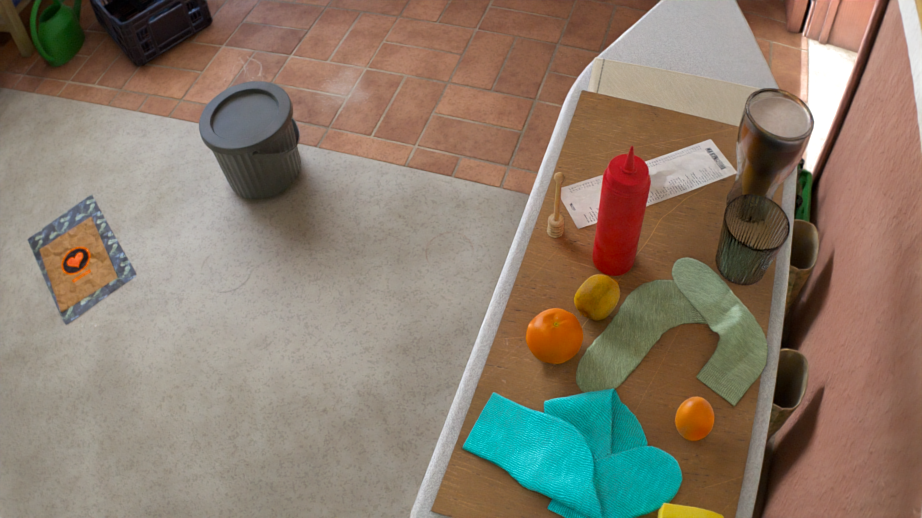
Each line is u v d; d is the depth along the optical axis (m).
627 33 1.212
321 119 2.367
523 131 2.299
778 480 1.552
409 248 2.071
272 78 2.495
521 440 0.827
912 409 0.905
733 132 1.075
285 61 2.543
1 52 2.770
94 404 1.836
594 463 0.794
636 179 0.808
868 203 1.376
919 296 0.986
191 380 1.871
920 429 0.856
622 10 2.620
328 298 1.993
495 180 2.191
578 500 0.770
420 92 2.413
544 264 0.959
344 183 2.212
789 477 1.467
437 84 2.430
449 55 2.509
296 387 1.852
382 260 2.053
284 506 1.679
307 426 1.792
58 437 1.782
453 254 2.054
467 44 2.541
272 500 1.688
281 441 1.772
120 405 1.834
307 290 2.010
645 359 0.878
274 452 1.756
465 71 2.459
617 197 0.821
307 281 2.026
